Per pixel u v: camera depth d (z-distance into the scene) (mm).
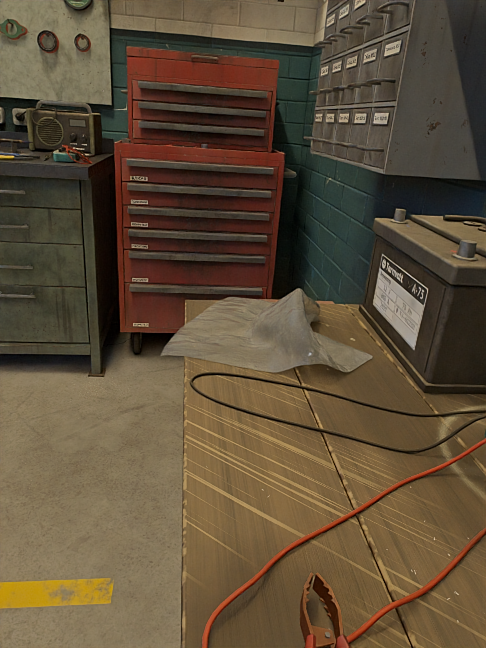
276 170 2027
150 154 1952
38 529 1350
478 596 336
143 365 2269
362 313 825
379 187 1480
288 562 351
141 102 1961
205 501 401
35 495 1466
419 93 853
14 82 2214
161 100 1997
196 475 430
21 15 2117
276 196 2070
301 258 2441
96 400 1969
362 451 478
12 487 1491
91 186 1842
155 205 2033
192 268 2157
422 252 611
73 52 2191
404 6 835
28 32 2144
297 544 362
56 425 1796
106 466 1608
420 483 440
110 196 2416
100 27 2164
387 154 891
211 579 334
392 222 752
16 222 1864
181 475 1592
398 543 374
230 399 550
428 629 311
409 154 893
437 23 812
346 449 479
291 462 455
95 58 2209
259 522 384
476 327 567
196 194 2032
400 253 688
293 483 429
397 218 748
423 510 409
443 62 837
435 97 858
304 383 596
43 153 2144
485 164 915
